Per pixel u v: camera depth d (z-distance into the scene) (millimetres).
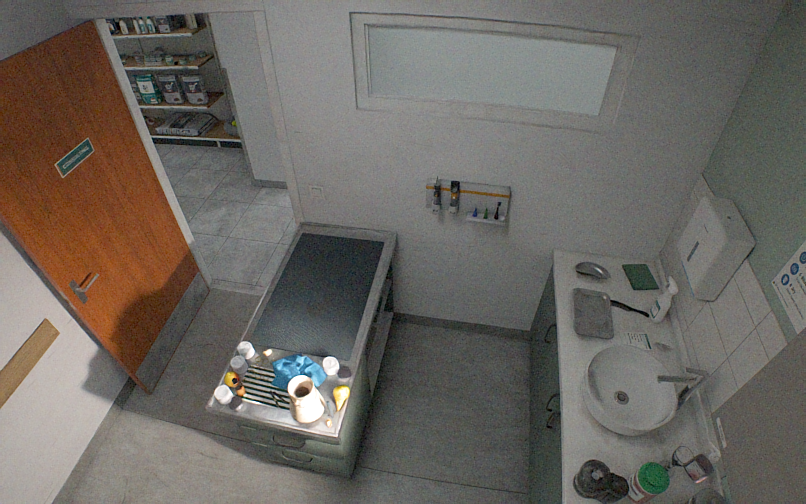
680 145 1850
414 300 2986
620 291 2200
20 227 1694
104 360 2478
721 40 1504
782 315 1278
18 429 1908
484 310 2929
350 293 2235
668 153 1891
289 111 2117
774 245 1358
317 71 1940
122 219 2329
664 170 1956
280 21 1795
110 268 2276
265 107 3717
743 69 1557
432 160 2178
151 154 2544
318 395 1693
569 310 2117
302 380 1662
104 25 2018
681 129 1797
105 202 2183
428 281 2824
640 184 2038
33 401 1987
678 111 1744
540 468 2024
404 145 2146
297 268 2360
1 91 1526
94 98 1998
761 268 1417
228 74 3537
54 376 2110
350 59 1874
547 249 2450
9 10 1621
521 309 2854
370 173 2304
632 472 1547
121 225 2327
